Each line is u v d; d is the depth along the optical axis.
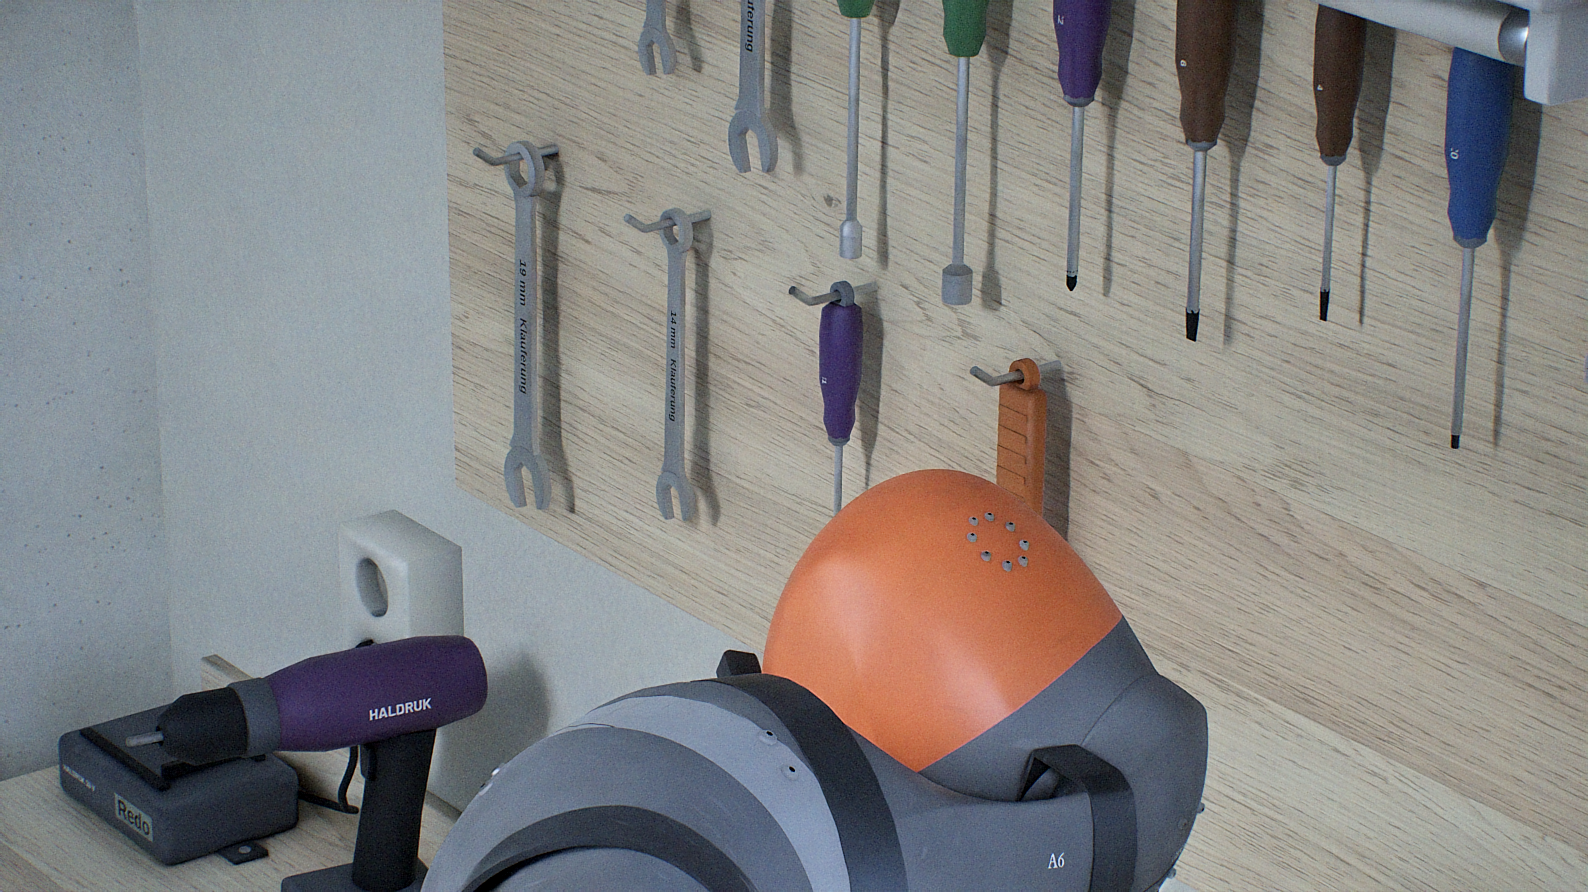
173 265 3.078
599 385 2.614
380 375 2.880
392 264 2.837
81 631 3.159
